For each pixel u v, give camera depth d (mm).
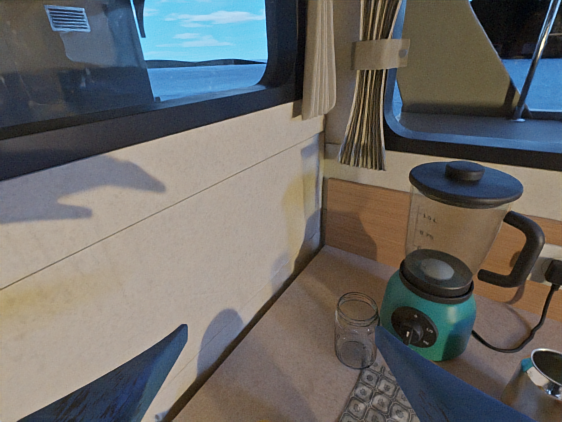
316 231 771
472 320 446
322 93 528
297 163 596
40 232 247
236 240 483
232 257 484
